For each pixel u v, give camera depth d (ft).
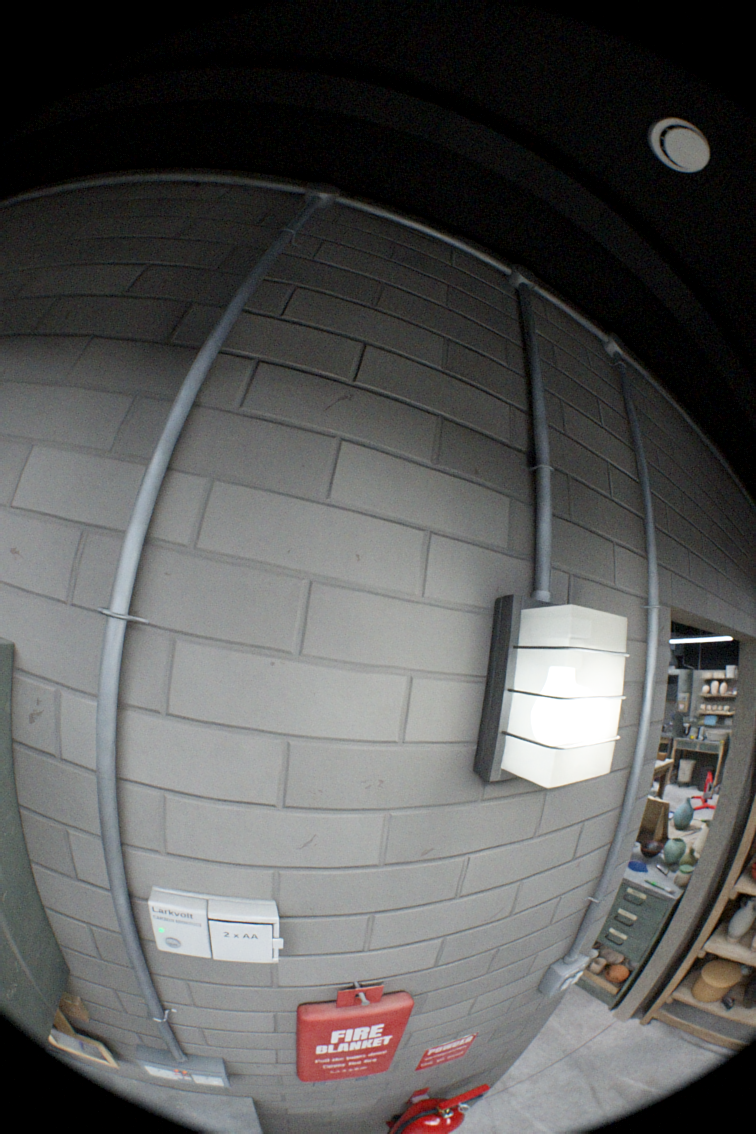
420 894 1.030
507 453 1.465
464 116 0.673
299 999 0.735
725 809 2.658
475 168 1.198
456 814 1.138
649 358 2.377
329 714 1.038
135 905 0.644
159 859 0.738
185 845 0.786
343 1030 0.641
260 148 1.042
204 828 0.825
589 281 1.862
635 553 1.761
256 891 0.831
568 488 1.591
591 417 1.805
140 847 0.723
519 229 1.606
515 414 1.533
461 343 1.490
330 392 1.195
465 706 1.213
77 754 0.710
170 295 0.992
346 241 1.361
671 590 1.905
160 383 0.961
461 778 1.167
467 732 1.202
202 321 1.039
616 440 1.880
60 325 0.789
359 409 1.228
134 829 0.732
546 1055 1.413
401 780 1.086
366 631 1.122
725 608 2.384
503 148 0.823
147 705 0.837
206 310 1.048
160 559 0.915
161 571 0.912
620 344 2.062
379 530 1.188
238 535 1.015
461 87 0.606
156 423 0.948
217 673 0.935
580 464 1.667
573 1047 1.422
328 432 1.170
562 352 1.836
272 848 0.890
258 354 1.110
